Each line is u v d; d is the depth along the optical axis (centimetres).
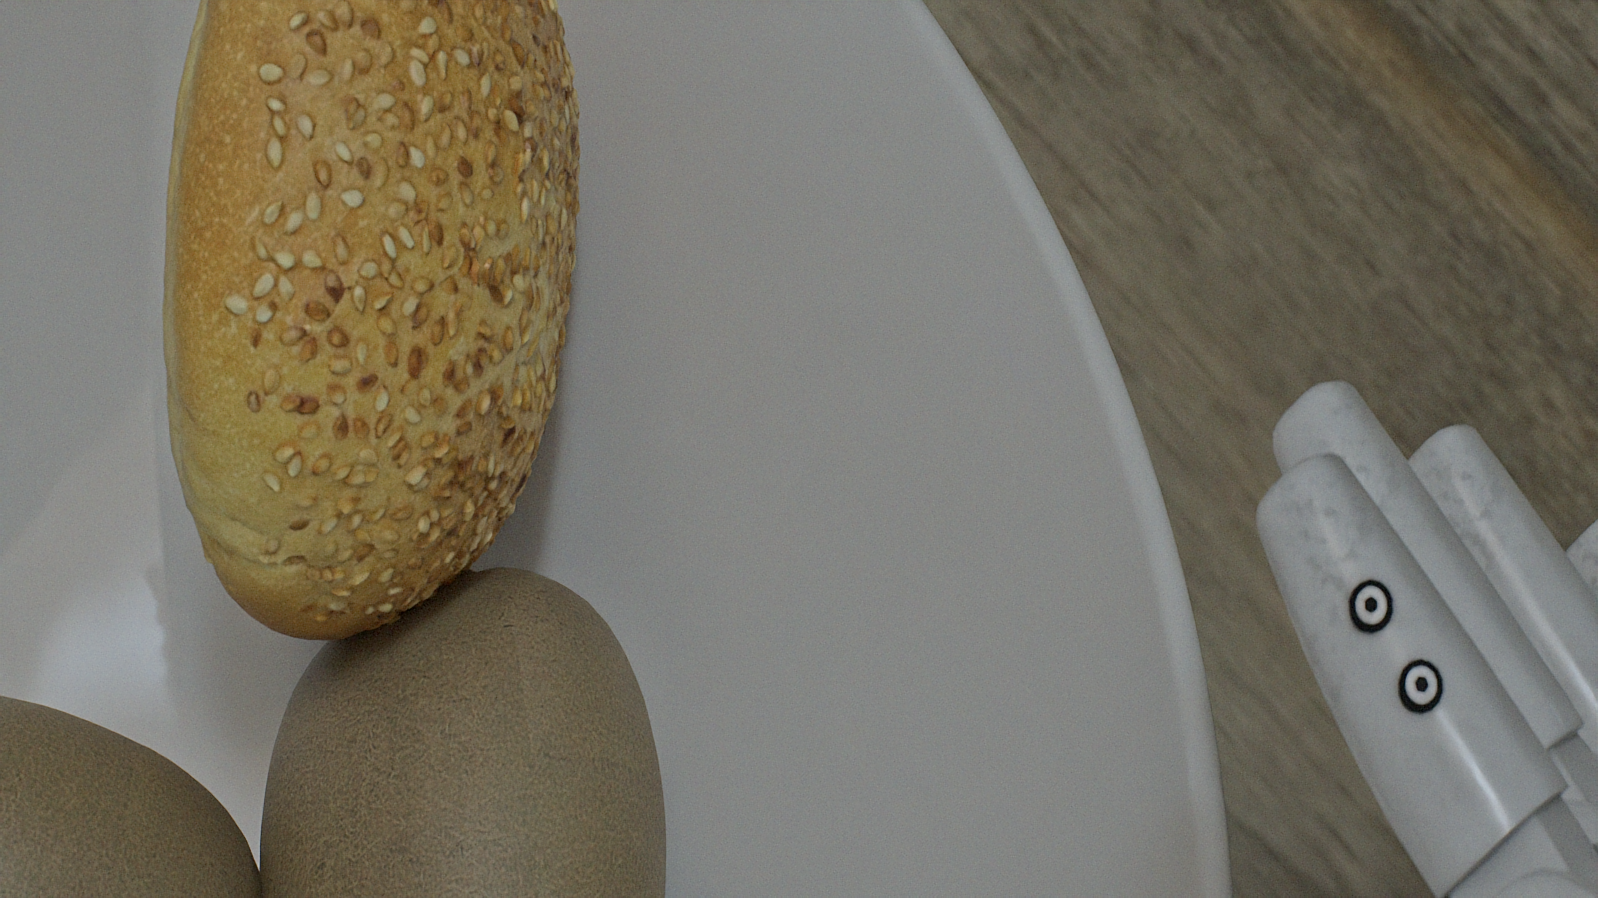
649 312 39.2
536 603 36.1
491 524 35.8
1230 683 41.9
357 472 33.3
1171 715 34.8
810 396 38.3
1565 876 26.3
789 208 38.2
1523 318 43.8
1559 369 43.6
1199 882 34.0
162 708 40.0
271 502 33.3
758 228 38.4
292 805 36.0
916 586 37.5
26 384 40.2
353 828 35.3
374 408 33.0
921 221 37.4
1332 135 44.8
